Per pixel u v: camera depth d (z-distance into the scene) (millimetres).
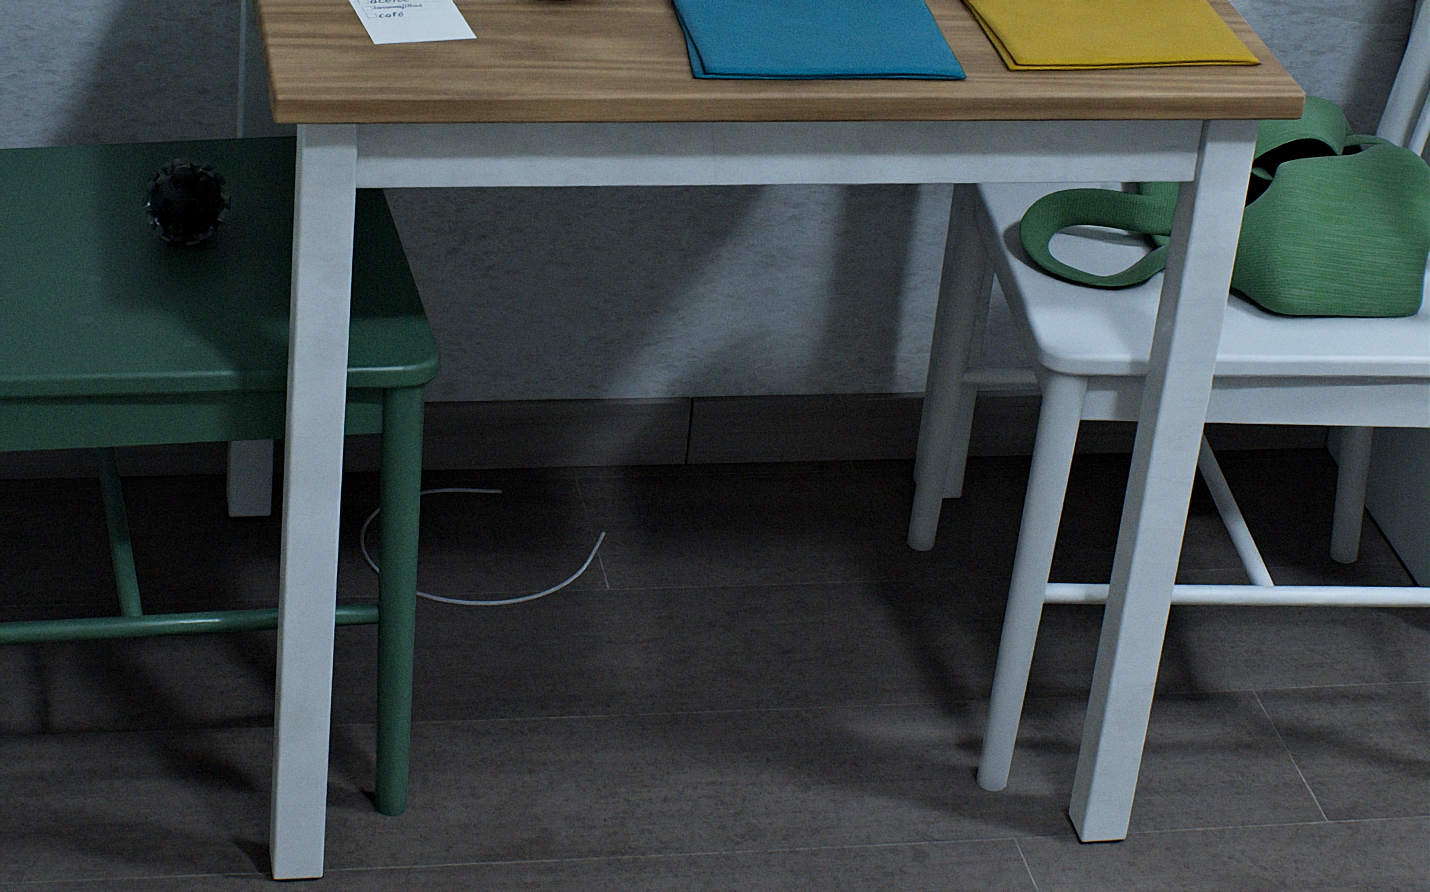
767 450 3387
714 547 3241
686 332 3321
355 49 2460
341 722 2940
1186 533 3324
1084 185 2998
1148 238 2911
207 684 2977
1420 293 2801
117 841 2766
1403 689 3098
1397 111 3066
